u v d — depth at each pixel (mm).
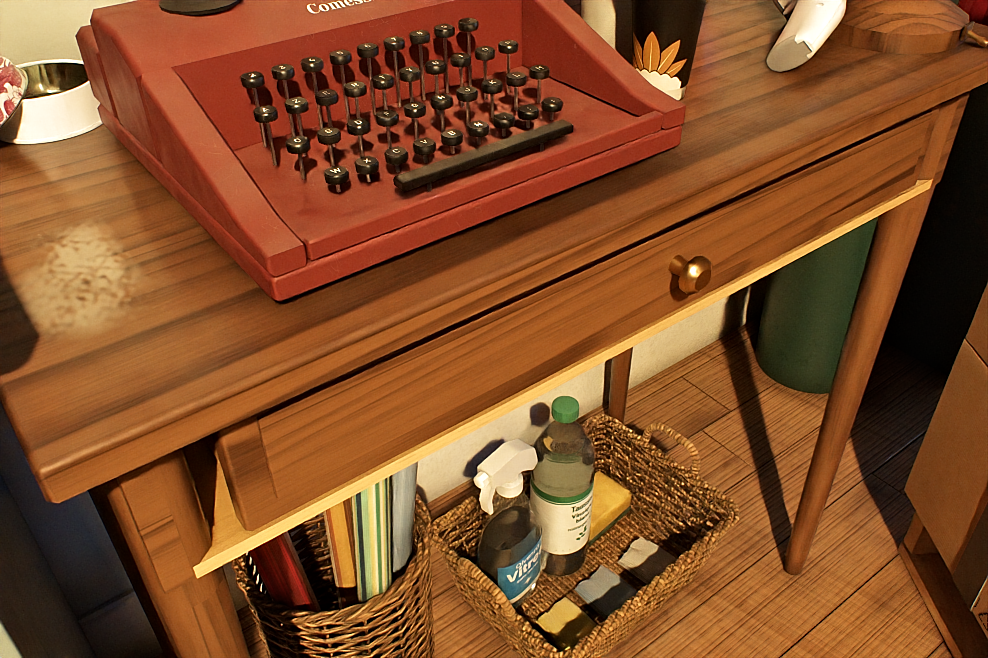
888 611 1137
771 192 636
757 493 1303
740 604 1148
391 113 496
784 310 1421
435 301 442
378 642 852
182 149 453
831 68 686
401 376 488
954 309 1452
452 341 500
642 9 597
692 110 624
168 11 505
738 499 1294
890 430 1407
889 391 1482
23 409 377
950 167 1365
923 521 1111
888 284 882
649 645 1102
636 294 592
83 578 987
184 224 504
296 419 454
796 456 1363
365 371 468
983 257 1377
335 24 531
